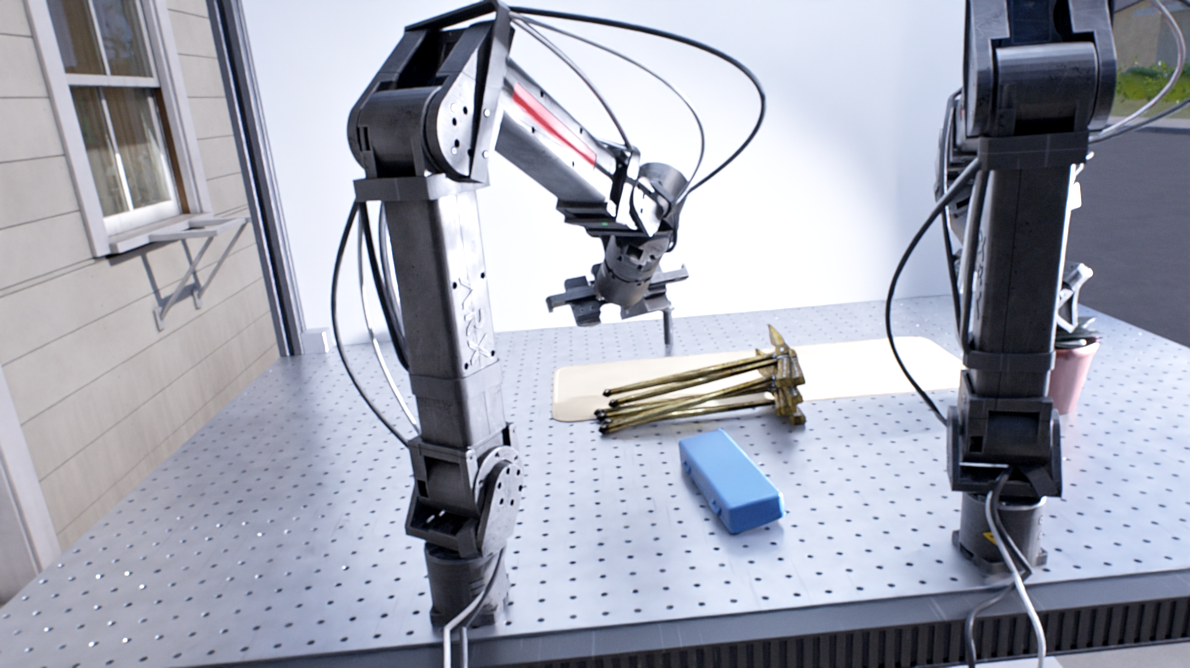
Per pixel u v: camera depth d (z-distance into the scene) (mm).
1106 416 903
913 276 1419
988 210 580
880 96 1321
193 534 787
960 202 836
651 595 641
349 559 723
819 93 1314
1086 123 529
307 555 735
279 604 664
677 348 1245
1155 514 703
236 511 827
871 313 1355
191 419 3259
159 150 3358
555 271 1374
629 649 585
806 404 996
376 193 538
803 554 682
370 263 569
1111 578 626
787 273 1403
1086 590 614
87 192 2654
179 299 3249
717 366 974
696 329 1336
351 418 1056
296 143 1284
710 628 602
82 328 2595
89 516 2542
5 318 2246
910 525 714
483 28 540
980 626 601
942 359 1112
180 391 3190
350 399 1125
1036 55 532
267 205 1271
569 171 665
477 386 585
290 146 1284
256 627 638
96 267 2699
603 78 1284
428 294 558
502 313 1391
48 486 2362
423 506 645
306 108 1269
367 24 1238
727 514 717
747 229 1374
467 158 531
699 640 589
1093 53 522
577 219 759
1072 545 667
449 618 617
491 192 1327
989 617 594
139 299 2956
